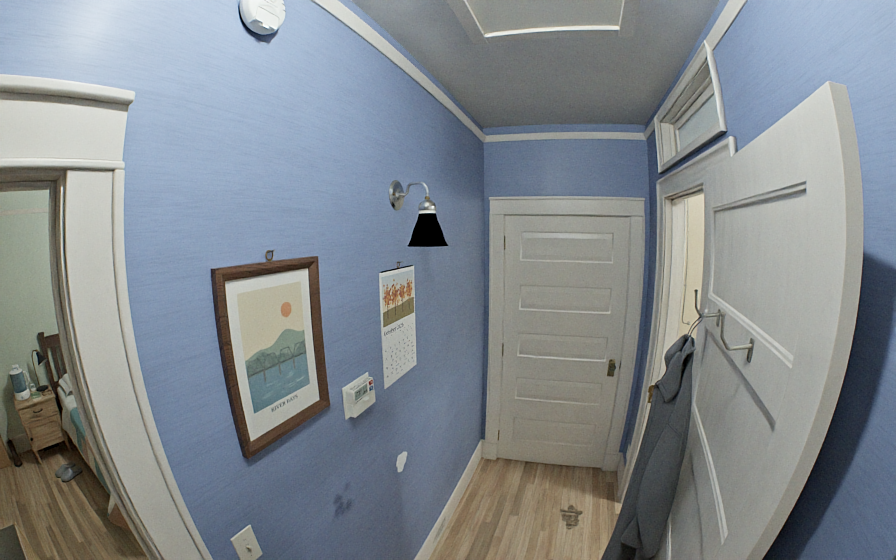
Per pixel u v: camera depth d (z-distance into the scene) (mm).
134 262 446
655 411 898
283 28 694
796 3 324
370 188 1151
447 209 1862
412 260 1481
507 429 2756
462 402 2259
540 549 1743
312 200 886
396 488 1371
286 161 783
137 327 451
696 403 930
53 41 218
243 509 626
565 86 1662
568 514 2034
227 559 544
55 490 1318
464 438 2353
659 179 1811
